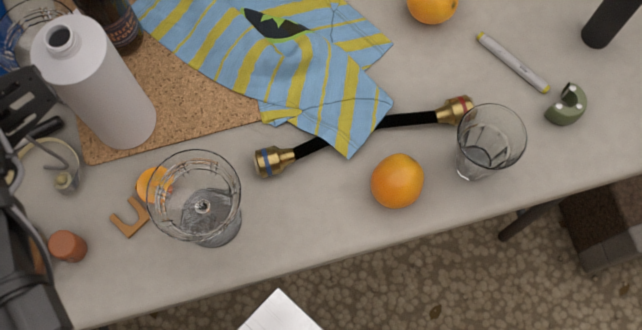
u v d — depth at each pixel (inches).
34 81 23.02
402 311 61.10
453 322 60.78
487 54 36.33
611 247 54.84
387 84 35.88
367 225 33.75
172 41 36.41
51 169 34.35
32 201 34.25
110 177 34.57
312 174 34.52
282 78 35.28
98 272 33.19
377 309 61.18
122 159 34.84
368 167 34.59
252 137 35.11
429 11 34.89
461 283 61.76
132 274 33.15
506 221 63.35
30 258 19.48
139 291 32.92
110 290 32.94
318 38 35.38
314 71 35.60
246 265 33.24
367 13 37.09
